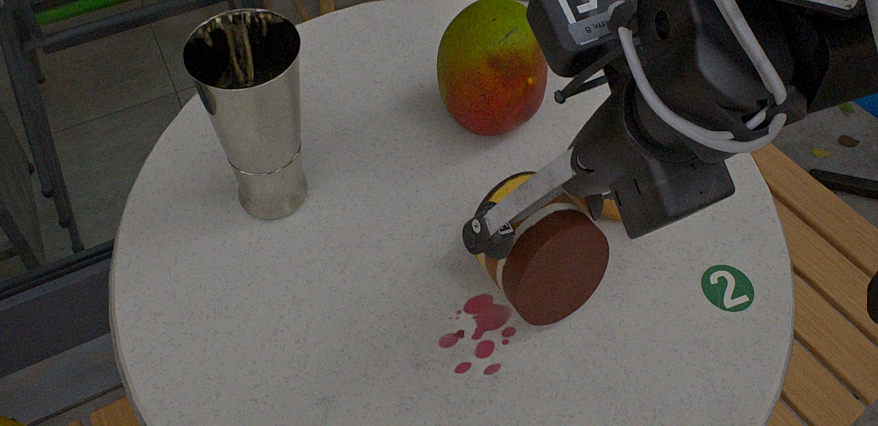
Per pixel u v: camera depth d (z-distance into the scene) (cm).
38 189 168.3
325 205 68.6
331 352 59.6
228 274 64.0
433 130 74.5
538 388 57.8
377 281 63.7
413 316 61.6
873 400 87.4
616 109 36.7
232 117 57.6
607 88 78.5
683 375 58.6
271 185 64.4
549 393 57.6
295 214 68.0
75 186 168.9
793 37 30.6
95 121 181.4
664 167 35.9
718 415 56.6
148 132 179.3
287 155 62.9
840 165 174.9
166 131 74.1
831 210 104.5
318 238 66.4
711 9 30.3
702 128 31.3
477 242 54.2
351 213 68.1
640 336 60.7
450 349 59.8
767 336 60.8
